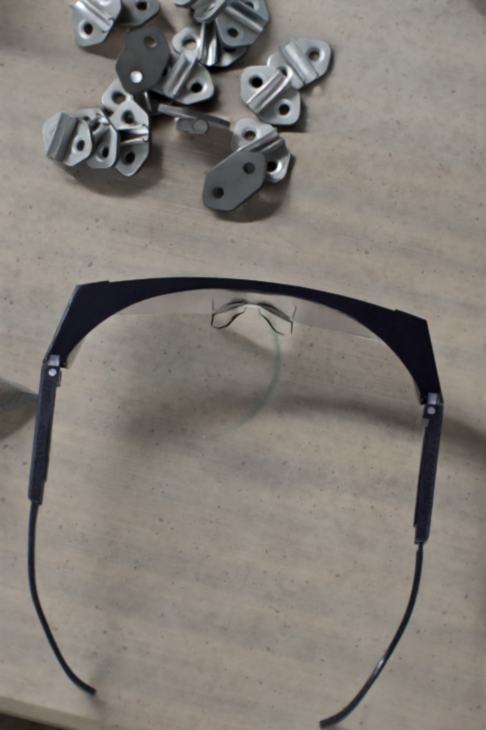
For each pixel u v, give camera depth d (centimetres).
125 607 81.1
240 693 80.0
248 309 84.8
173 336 84.5
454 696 80.0
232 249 85.6
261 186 85.2
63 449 83.0
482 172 86.6
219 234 85.8
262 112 86.8
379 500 82.3
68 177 86.6
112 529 82.0
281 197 86.3
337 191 86.4
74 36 88.3
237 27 87.8
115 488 82.5
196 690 80.1
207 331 84.5
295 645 80.6
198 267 85.4
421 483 77.7
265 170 85.2
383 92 87.7
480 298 84.9
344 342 84.4
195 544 81.8
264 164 85.2
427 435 78.1
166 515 82.2
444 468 82.7
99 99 87.7
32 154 86.9
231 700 79.9
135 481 82.6
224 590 81.3
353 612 81.0
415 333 79.3
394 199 86.3
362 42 88.5
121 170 86.2
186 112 84.9
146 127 85.7
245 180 85.3
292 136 87.1
